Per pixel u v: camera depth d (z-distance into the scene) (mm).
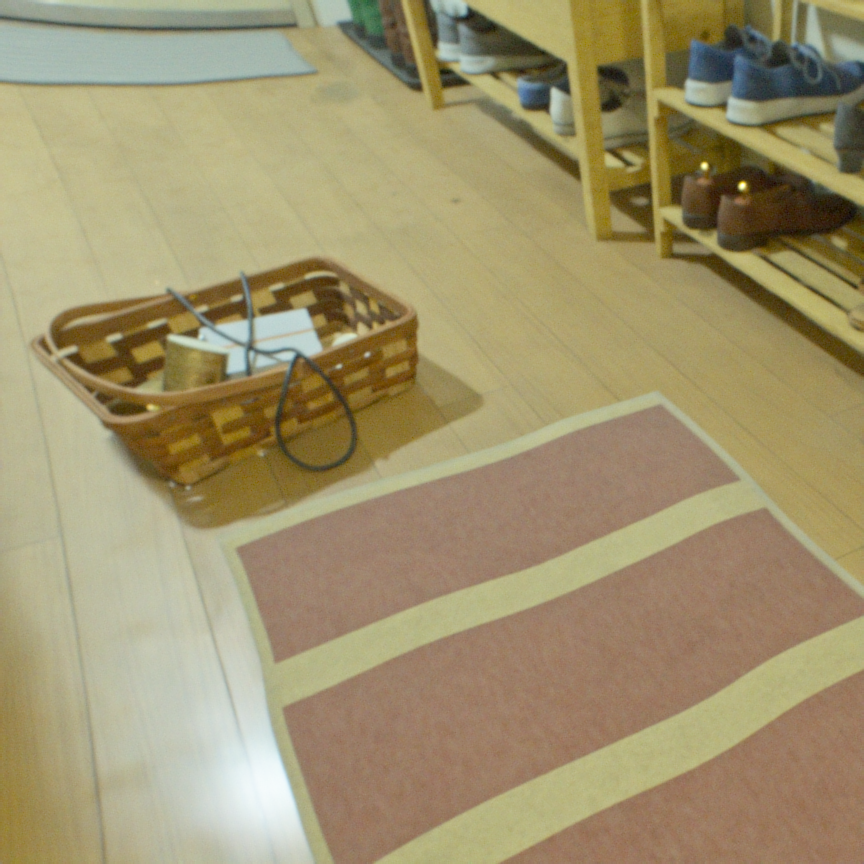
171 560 1101
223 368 1174
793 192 1556
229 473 1231
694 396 1365
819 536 1118
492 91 2085
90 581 1076
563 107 1815
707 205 1549
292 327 1315
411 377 1362
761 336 1498
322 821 824
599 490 1188
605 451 1250
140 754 892
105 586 1069
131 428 1101
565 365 1437
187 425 1143
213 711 929
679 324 1533
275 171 2072
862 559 1085
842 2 1067
